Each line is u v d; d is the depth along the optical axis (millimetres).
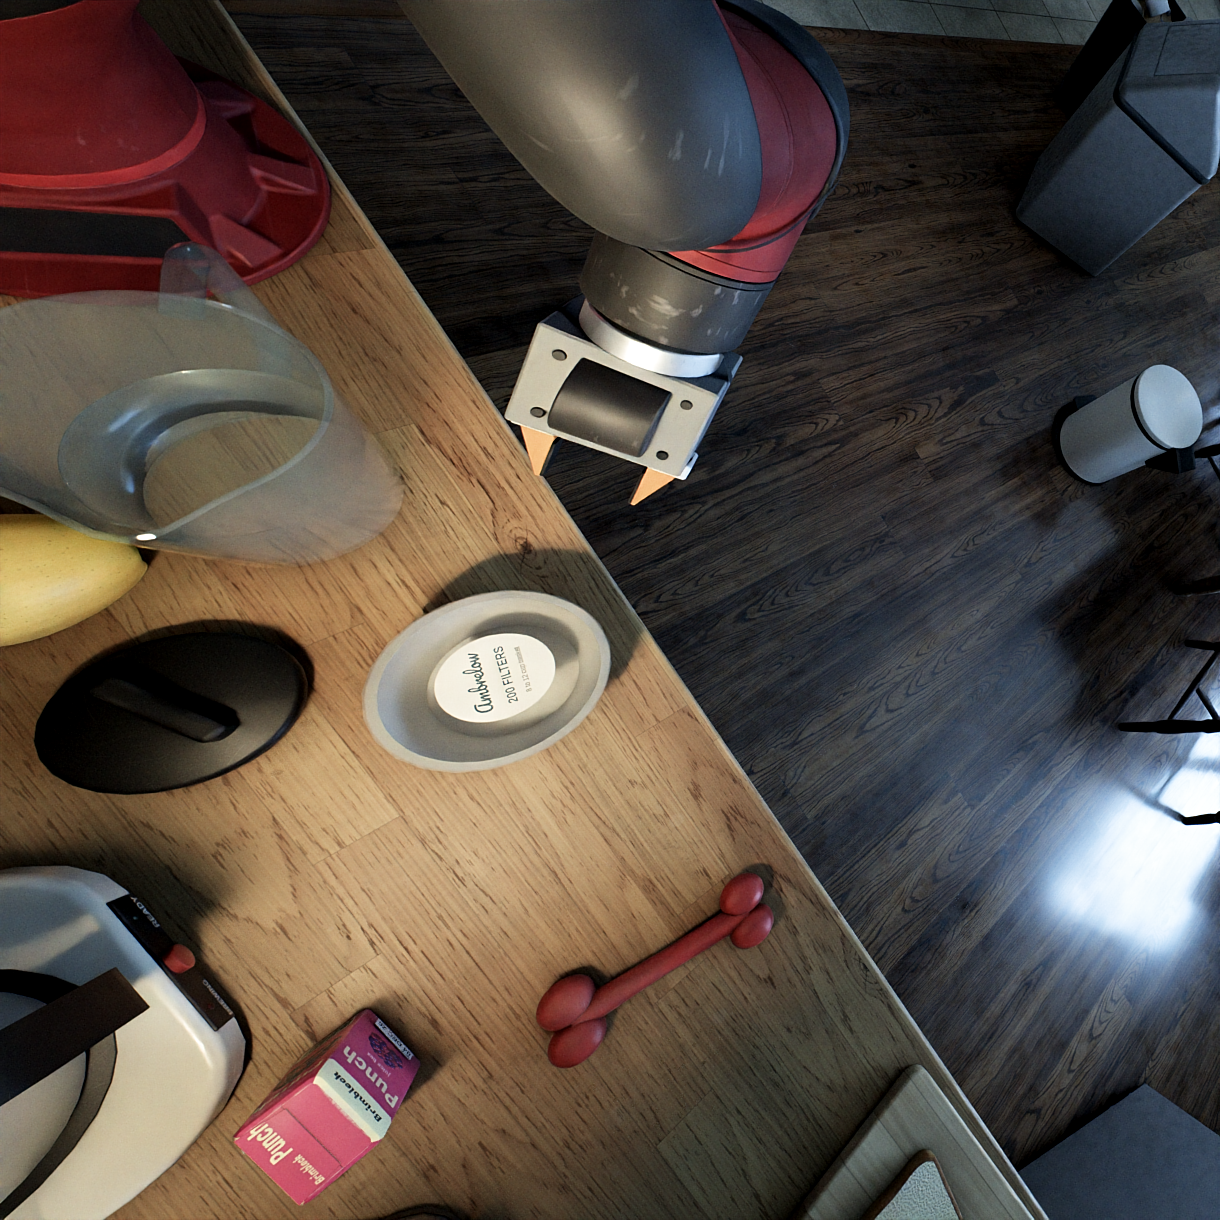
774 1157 531
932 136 2046
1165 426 1779
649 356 350
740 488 1431
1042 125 2402
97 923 349
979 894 1539
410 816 453
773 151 250
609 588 556
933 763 1548
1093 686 1903
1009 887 1590
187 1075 355
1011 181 2222
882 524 1618
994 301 2036
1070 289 2273
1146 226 2102
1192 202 2933
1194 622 2244
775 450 1499
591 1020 467
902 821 1471
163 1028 354
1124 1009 1703
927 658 1604
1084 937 1683
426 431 508
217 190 440
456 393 525
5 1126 287
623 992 481
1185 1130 1496
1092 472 2012
